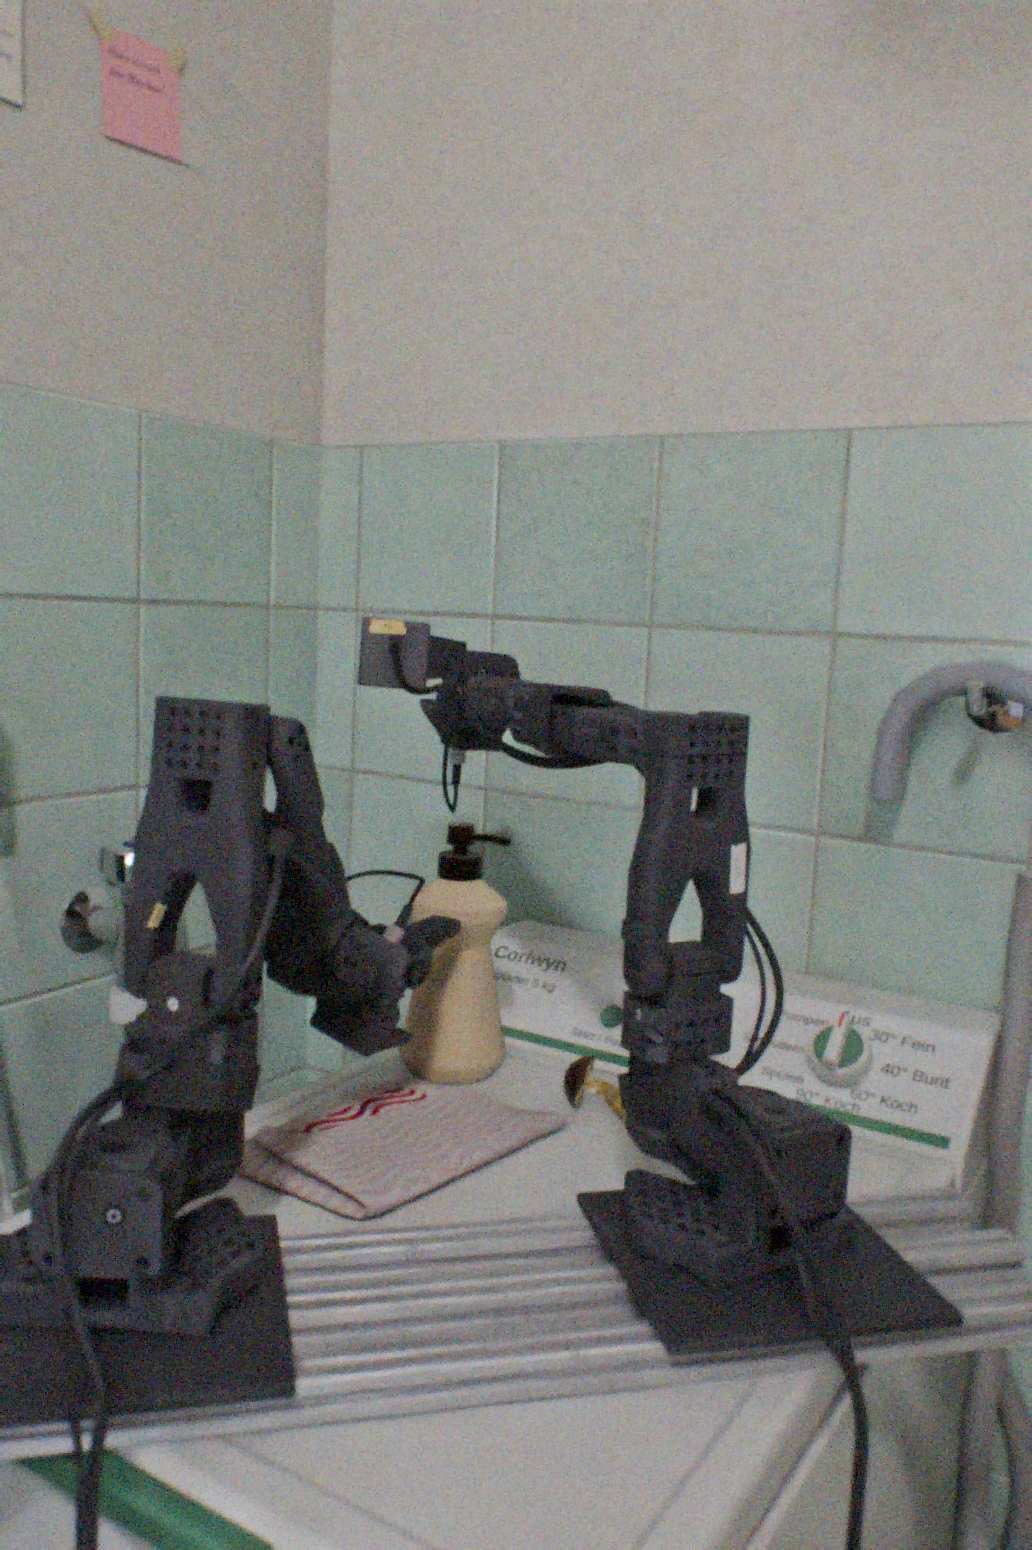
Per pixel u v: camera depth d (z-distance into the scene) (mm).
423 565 1108
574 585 1030
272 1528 440
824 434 911
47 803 939
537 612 1050
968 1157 784
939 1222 666
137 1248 487
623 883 1030
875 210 883
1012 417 848
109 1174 485
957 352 862
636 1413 508
